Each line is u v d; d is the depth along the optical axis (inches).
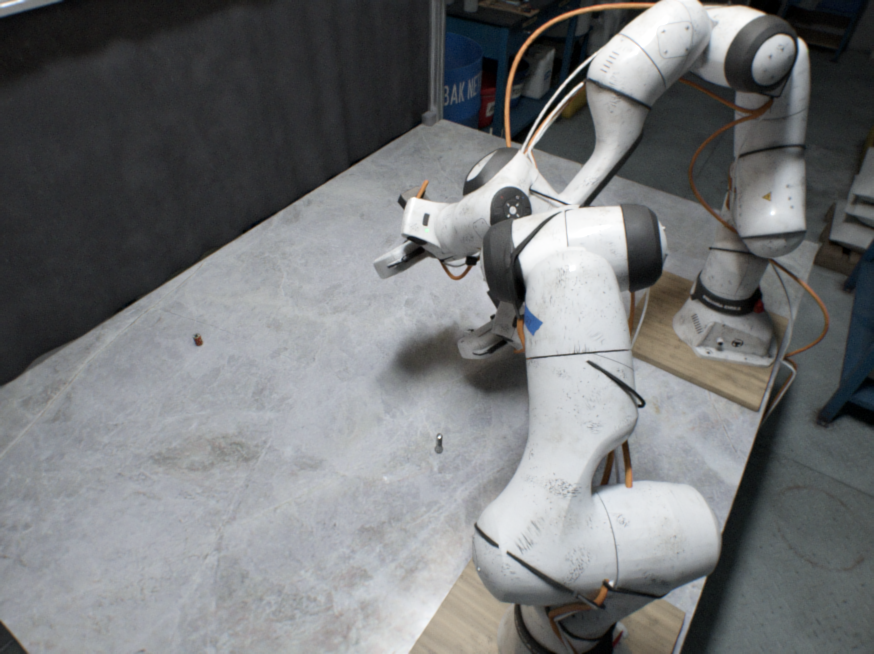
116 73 43.29
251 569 35.88
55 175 42.81
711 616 65.13
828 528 73.05
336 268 57.23
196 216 55.81
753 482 77.72
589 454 21.58
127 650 32.31
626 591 21.67
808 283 108.54
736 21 31.66
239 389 46.09
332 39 60.18
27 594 34.28
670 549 21.52
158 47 45.30
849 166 142.14
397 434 43.41
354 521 38.37
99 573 35.36
